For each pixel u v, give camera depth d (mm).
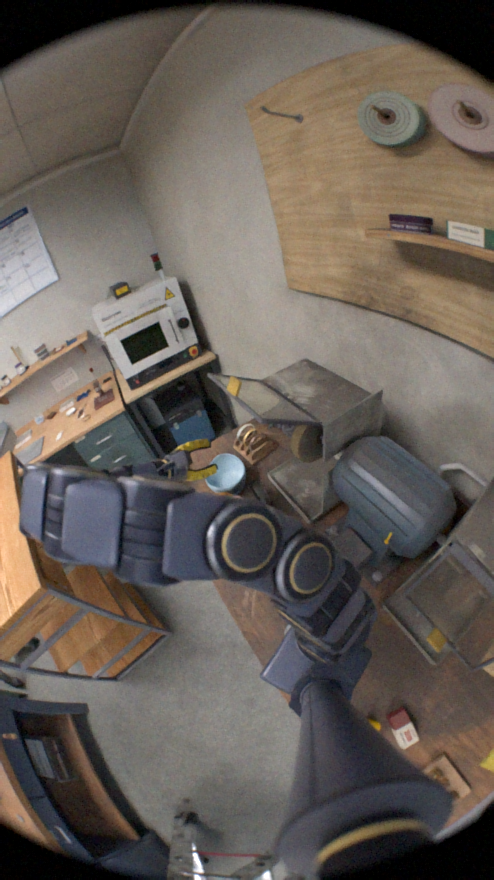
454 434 483
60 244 1234
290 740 751
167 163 769
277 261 706
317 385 521
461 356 383
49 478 154
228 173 580
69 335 1645
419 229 253
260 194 558
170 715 929
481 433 411
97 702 982
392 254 374
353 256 455
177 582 150
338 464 479
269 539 164
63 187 976
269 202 557
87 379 1905
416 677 335
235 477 815
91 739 782
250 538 158
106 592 1059
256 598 562
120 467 427
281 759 676
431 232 255
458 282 293
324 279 573
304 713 153
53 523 143
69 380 1827
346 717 96
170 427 1981
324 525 650
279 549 169
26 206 917
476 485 469
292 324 840
